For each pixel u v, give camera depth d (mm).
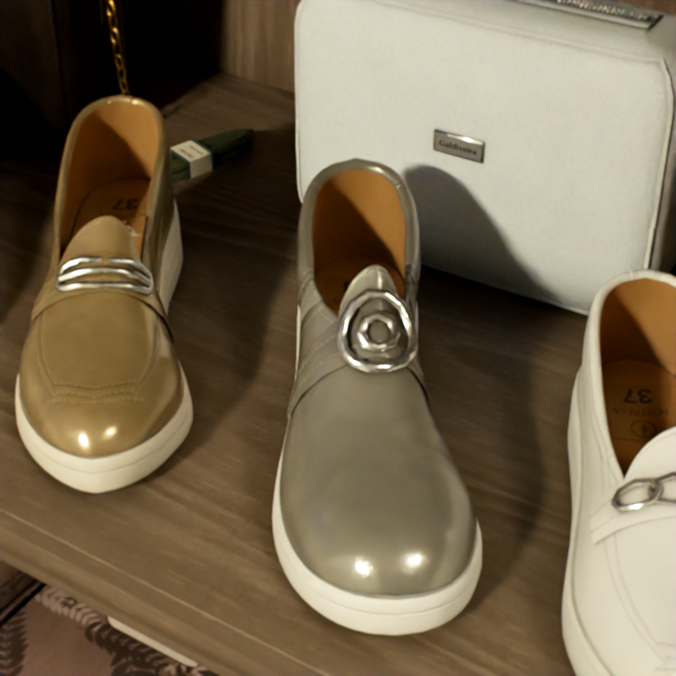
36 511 691
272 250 887
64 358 709
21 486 706
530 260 812
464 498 636
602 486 622
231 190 950
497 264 828
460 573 616
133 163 870
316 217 760
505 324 820
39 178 964
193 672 727
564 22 749
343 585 607
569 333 813
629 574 582
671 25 748
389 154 826
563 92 746
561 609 637
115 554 666
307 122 851
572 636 600
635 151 743
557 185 774
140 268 743
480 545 643
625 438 688
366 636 624
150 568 659
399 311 670
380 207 773
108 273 736
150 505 694
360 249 797
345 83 818
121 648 888
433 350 800
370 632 609
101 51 966
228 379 778
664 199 763
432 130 801
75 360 706
